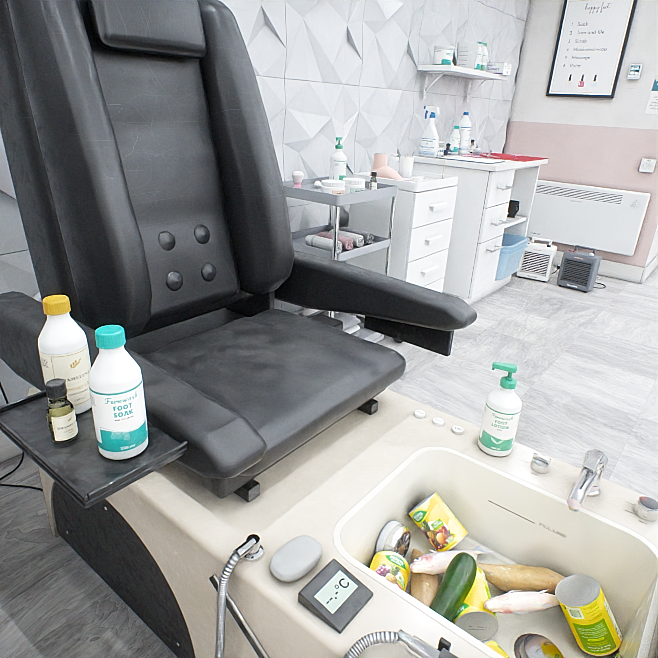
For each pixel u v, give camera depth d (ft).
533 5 12.373
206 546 2.854
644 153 11.812
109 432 2.068
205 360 3.608
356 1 7.730
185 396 2.481
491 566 3.302
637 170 11.987
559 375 7.919
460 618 2.982
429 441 3.830
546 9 12.229
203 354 3.684
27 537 4.568
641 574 3.016
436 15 9.519
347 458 3.598
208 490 3.064
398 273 8.185
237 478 3.051
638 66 11.376
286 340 3.956
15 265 5.071
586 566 3.276
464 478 3.702
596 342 9.153
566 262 11.798
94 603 4.011
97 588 4.134
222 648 2.879
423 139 9.724
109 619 3.896
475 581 3.139
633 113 11.735
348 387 3.480
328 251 6.631
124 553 3.698
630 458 6.069
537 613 3.237
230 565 2.652
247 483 3.178
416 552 3.530
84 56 3.053
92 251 3.212
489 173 9.069
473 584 3.117
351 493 3.276
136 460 2.140
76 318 3.605
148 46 3.494
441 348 4.329
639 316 10.472
